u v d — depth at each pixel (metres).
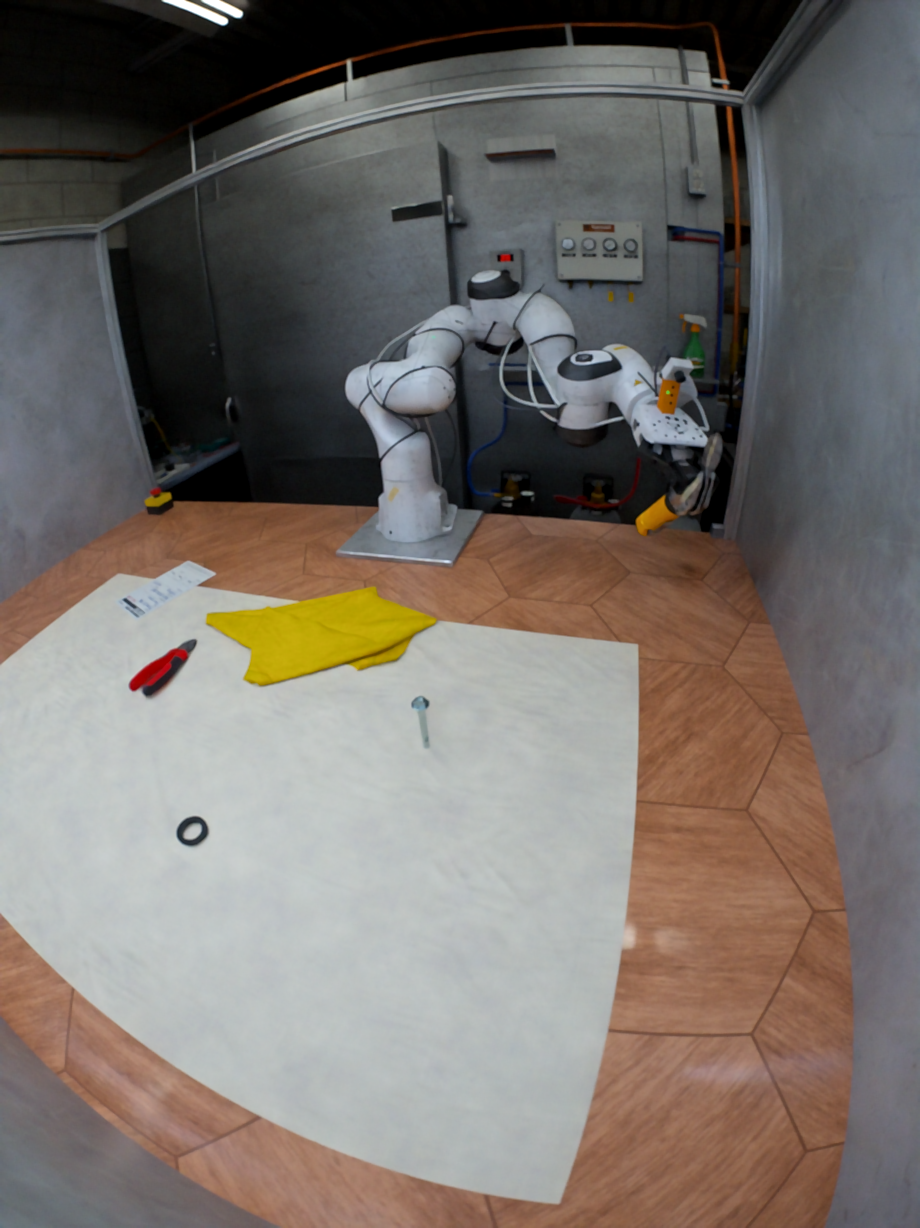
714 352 1.489
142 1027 0.271
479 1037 0.291
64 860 0.424
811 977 0.267
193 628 0.855
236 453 2.336
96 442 1.269
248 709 0.666
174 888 0.416
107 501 1.349
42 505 1.116
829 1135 0.117
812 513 0.593
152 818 0.495
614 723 0.598
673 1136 0.177
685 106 1.012
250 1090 0.237
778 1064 0.205
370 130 1.364
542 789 0.523
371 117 0.731
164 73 1.512
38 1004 0.257
